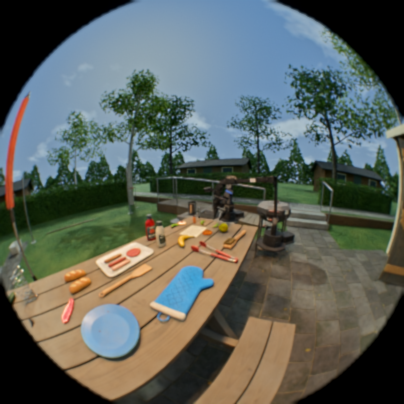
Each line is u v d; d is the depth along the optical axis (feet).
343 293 2.262
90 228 9.216
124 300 1.218
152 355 0.580
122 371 0.286
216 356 1.714
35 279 1.274
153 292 1.435
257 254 6.314
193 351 1.871
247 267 5.361
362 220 6.702
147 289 1.473
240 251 2.476
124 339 0.647
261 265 5.381
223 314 3.096
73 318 0.592
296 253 5.837
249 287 4.152
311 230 8.370
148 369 0.411
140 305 1.183
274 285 4.019
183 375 1.128
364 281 1.979
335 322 1.410
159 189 27.183
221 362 1.523
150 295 1.375
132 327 0.812
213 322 1.580
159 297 1.292
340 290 2.483
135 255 2.207
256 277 4.643
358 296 1.614
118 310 0.970
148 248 2.499
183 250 2.571
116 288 1.367
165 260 2.205
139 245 2.605
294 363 0.901
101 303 1.028
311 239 7.001
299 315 2.394
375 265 2.155
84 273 1.395
